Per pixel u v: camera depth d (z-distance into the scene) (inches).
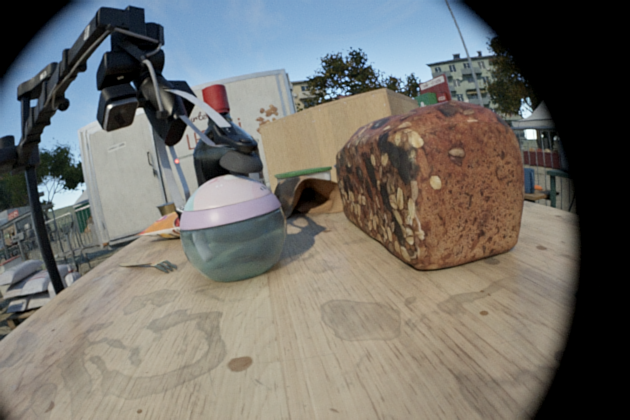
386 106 35.84
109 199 114.44
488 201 6.17
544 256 5.62
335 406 3.75
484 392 2.87
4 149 18.86
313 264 9.87
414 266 7.35
